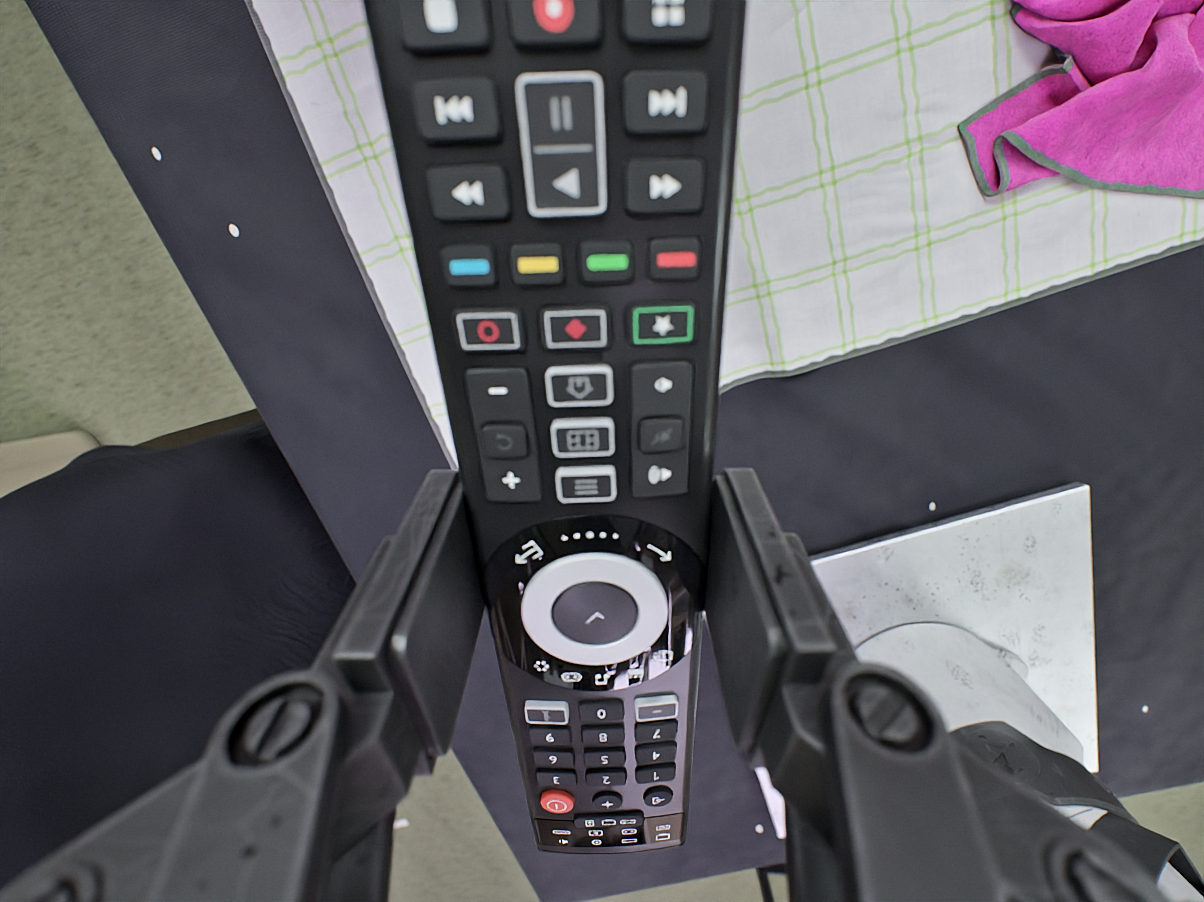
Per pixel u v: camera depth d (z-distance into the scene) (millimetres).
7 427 1149
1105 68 261
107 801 317
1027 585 382
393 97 56
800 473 369
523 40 52
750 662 67
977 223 311
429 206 61
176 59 289
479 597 93
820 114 293
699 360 71
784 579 65
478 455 78
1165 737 446
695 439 77
